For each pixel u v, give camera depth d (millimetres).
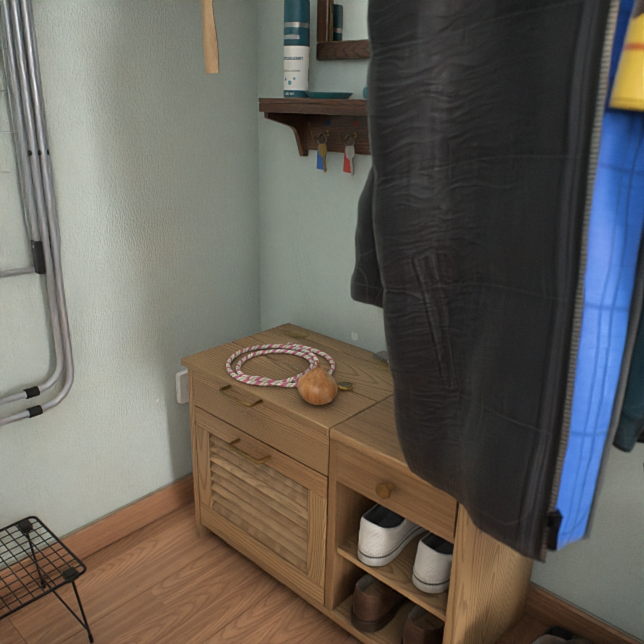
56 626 1178
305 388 1073
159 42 1200
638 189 554
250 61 1373
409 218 636
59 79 1078
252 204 1481
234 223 1454
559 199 530
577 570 1141
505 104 571
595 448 599
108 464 1354
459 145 609
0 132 1020
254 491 1241
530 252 565
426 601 993
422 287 663
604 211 549
